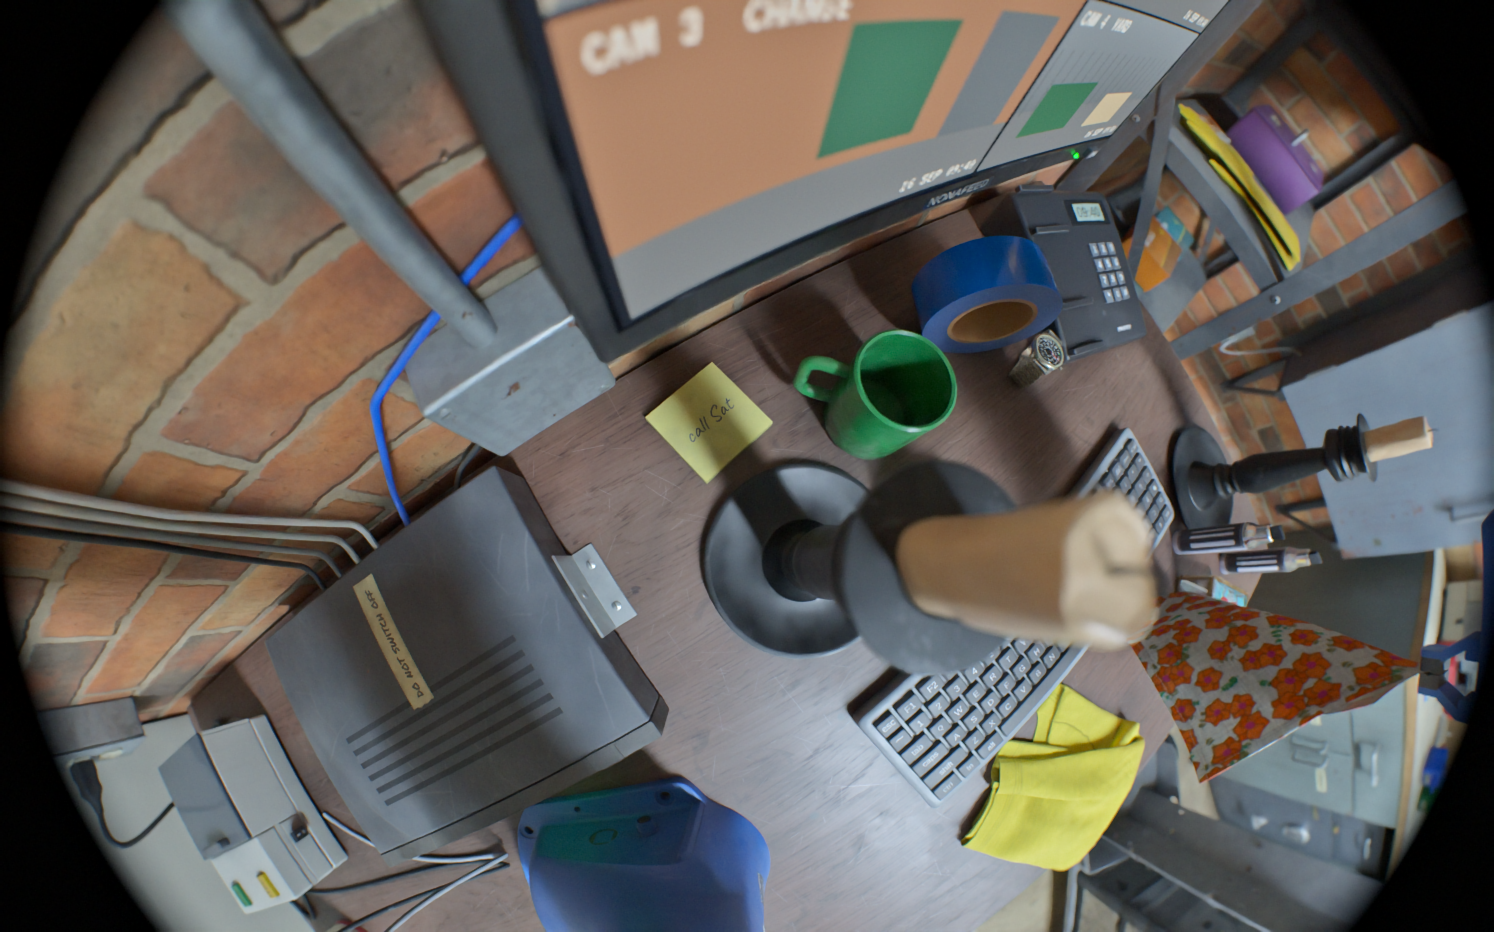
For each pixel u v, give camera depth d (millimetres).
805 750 328
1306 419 609
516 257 197
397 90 89
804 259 209
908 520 135
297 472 198
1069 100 170
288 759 263
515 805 243
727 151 113
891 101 123
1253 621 225
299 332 136
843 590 129
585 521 351
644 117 87
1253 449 946
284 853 185
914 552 121
